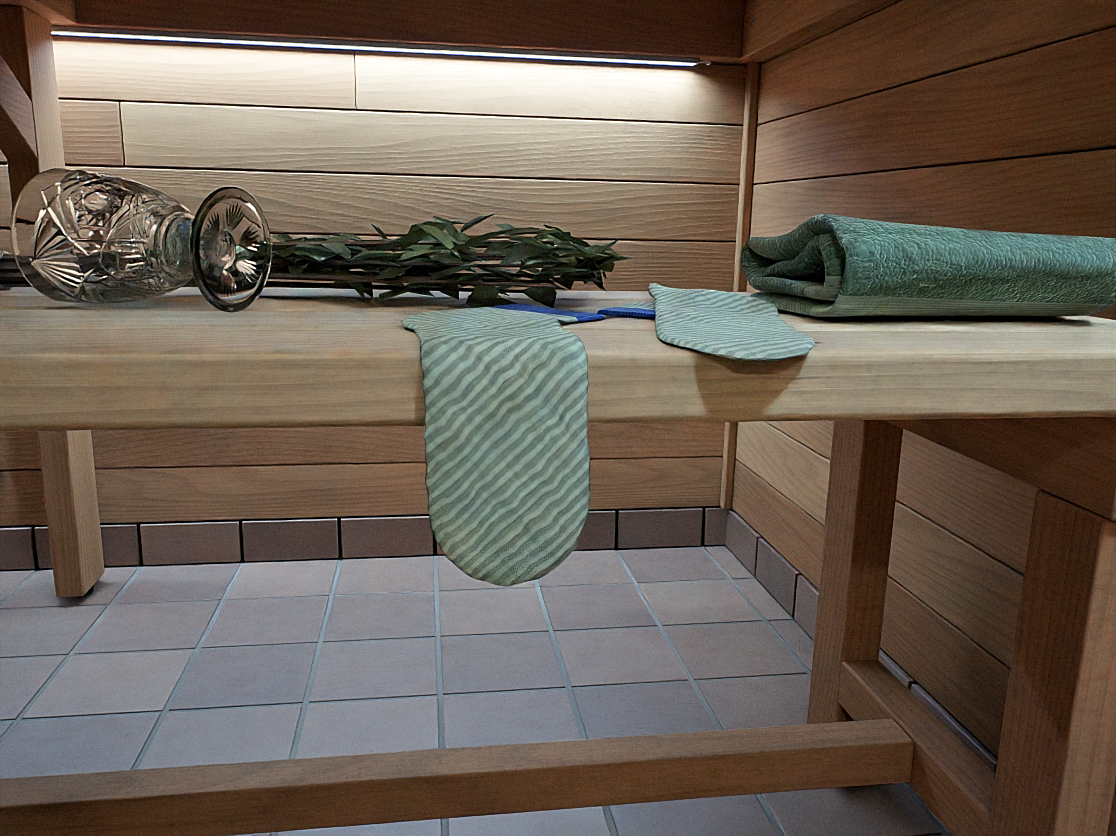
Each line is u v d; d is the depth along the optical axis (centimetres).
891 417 47.5
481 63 132.8
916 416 47.6
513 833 81.6
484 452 43.5
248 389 42.0
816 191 118.6
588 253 64.5
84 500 127.5
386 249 70.1
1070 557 55.6
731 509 153.7
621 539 152.5
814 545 120.7
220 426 42.3
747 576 142.4
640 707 103.3
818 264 63.4
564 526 44.9
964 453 66.5
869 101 104.2
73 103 125.8
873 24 103.1
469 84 133.2
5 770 89.2
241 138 130.1
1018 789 60.8
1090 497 53.9
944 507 90.2
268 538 143.3
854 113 107.9
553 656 114.9
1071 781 56.5
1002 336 53.7
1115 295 60.0
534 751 71.1
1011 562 80.0
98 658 111.9
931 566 92.7
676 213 142.1
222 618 123.7
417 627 122.2
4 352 40.3
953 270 56.7
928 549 93.2
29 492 136.5
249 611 126.0
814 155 119.0
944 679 90.6
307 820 66.8
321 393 42.6
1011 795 61.5
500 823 82.9
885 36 100.4
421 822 82.8
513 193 137.6
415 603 129.8
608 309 60.7
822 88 116.4
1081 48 70.7
